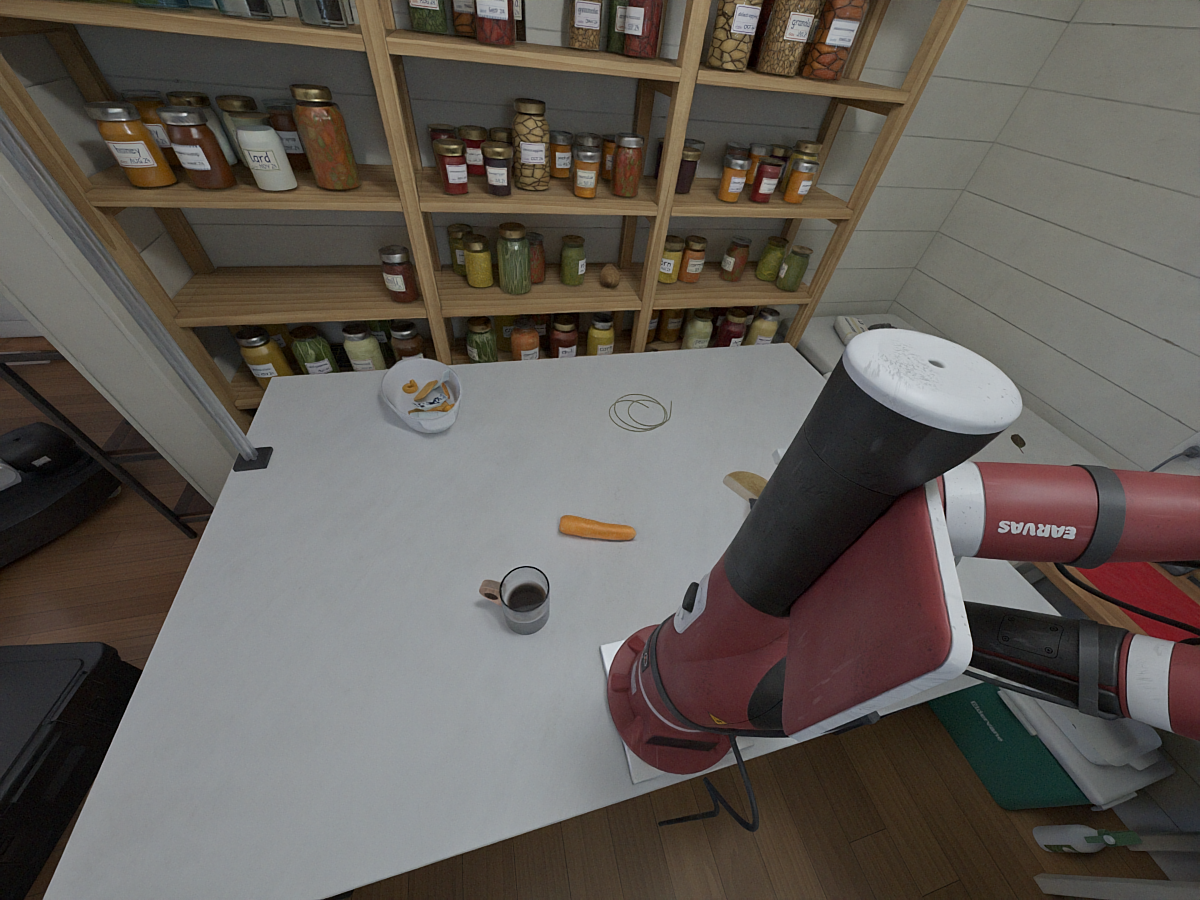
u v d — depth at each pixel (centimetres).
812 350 155.8
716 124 122.4
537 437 103.8
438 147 90.9
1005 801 132.7
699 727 48.5
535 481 94.1
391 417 104.0
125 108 77.0
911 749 144.0
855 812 130.7
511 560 80.2
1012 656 49.0
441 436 101.1
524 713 63.1
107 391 97.7
